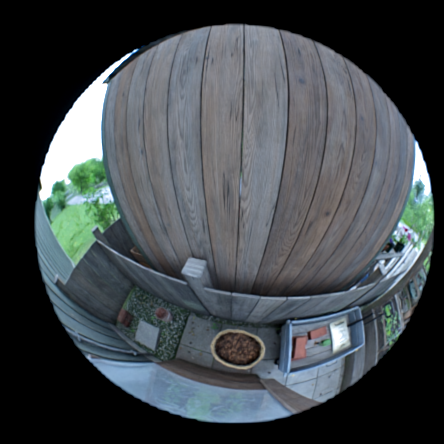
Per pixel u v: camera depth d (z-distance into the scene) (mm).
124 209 532
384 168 170
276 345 789
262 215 417
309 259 518
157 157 338
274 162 306
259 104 211
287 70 112
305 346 543
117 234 992
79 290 309
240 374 502
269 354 707
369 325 329
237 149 302
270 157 300
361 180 249
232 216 440
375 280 386
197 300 686
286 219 409
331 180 291
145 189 427
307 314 676
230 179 360
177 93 193
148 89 158
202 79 167
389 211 246
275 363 539
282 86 158
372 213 296
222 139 289
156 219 522
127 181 413
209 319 1068
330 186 303
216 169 347
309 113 192
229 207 420
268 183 347
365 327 367
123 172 385
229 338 683
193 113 243
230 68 135
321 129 210
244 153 306
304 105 180
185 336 856
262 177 339
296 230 429
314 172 294
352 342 337
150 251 735
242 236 490
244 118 244
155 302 1132
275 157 297
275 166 312
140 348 522
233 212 430
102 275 700
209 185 382
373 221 312
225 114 242
